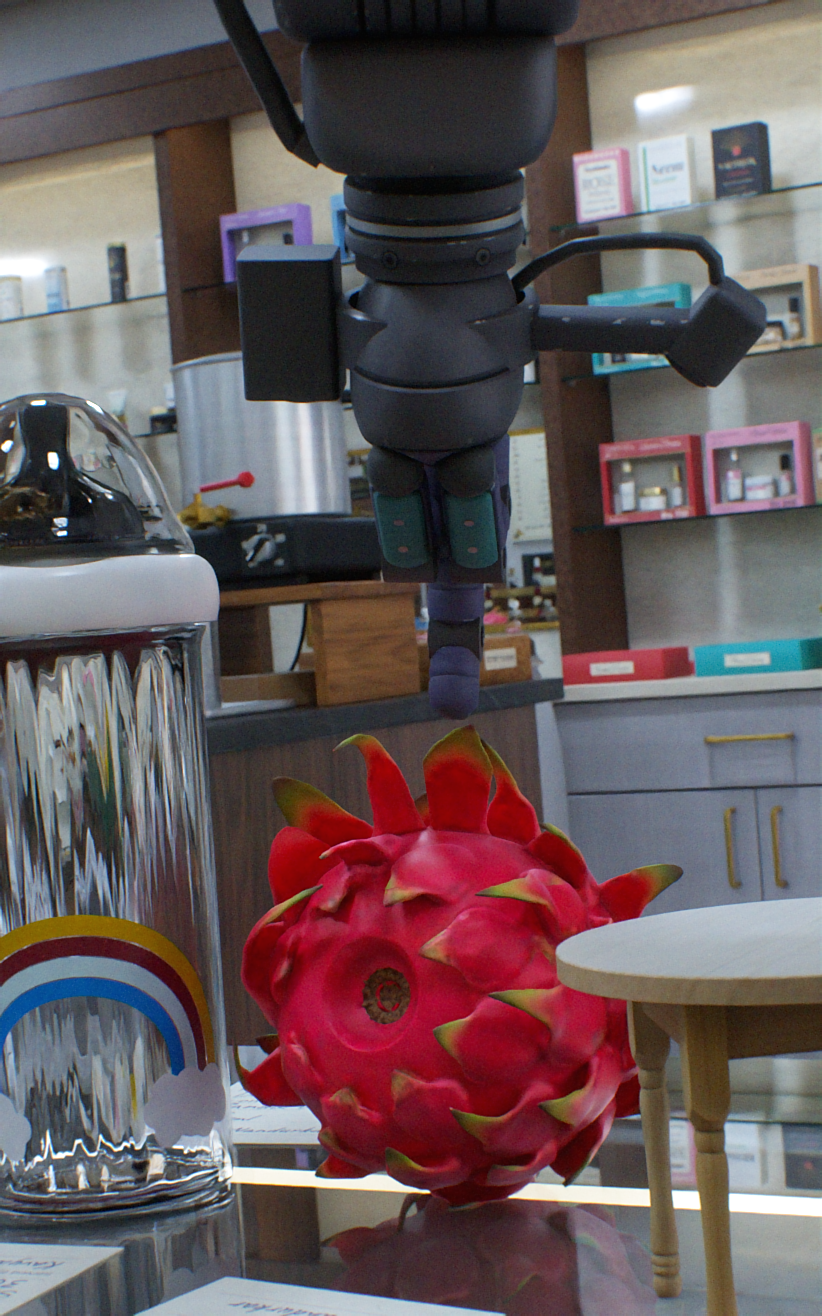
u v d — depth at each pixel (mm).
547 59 464
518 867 547
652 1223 470
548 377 4719
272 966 556
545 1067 531
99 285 5550
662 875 564
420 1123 527
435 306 478
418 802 581
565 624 4744
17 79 5636
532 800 3060
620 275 4901
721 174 4607
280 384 503
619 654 4530
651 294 4694
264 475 2709
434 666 546
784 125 4702
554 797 4295
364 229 481
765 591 4801
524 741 3047
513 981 527
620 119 4873
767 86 4713
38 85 5251
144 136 5471
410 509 498
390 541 508
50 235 5608
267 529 2682
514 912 534
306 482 2724
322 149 467
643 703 4480
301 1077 542
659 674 4492
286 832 564
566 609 4740
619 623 4918
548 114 465
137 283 5497
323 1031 539
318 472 2735
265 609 5376
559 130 4769
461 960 523
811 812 4333
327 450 2746
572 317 490
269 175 5298
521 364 491
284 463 2713
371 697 2760
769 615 4801
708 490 4844
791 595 4774
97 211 5536
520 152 464
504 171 465
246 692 2746
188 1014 581
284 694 2759
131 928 571
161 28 5424
